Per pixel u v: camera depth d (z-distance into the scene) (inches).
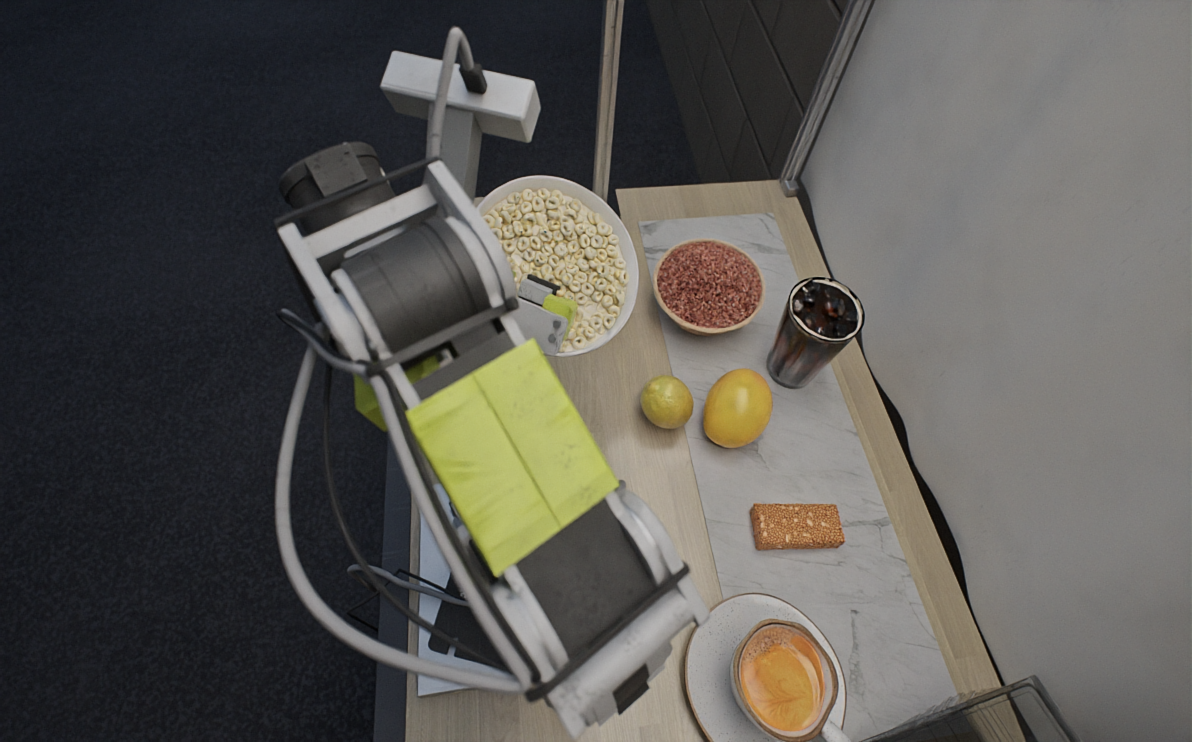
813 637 21.10
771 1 55.14
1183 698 16.99
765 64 57.53
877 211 29.33
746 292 29.27
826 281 27.13
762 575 25.09
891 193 28.16
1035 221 20.52
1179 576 16.68
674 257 30.48
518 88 13.20
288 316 12.11
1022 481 22.43
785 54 53.25
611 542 10.26
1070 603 20.22
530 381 10.34
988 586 24.07
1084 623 19.79
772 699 20.32
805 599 24.70
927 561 25.88
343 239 10.95
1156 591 17.35
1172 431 16.95
